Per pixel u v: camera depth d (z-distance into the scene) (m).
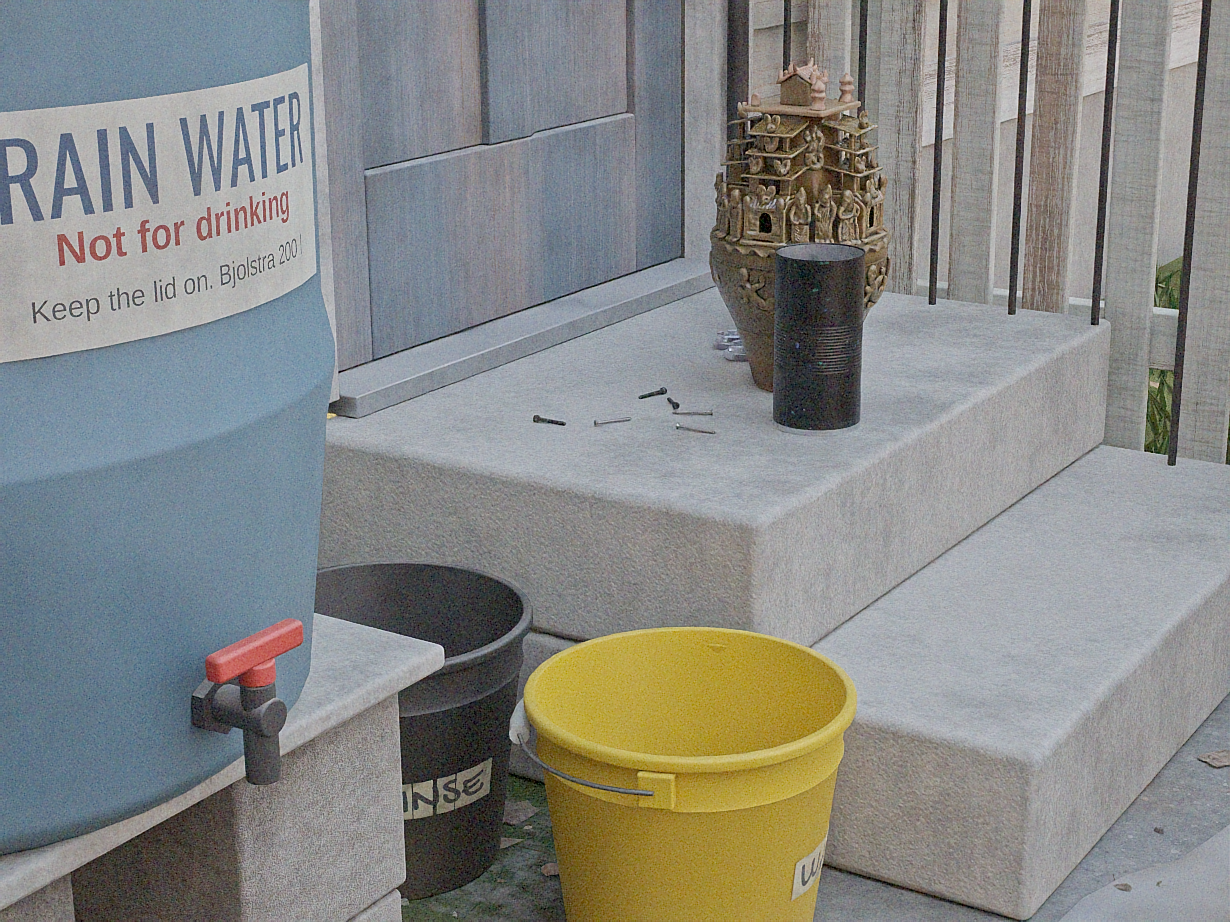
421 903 2.027
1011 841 1.956
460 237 2.614
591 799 1.784
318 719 1.498
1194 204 2.664
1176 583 2.347
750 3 3.029
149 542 1.251
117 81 1.165
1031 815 1.940
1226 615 2.407
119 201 1.181
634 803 1.757
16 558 1.198
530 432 2.316
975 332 2.747
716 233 2.421
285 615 1.399
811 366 2.270
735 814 1.758
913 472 2.319
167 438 1.235
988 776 1.951
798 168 2.362
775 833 1.785
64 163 1.152
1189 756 2.329
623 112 2.919
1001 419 2.522
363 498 2.303
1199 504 2.615
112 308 1.193
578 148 2.808
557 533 2.164
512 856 2.117
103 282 1.184
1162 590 2.326
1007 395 2.526
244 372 1.289
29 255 1.152
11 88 1.126
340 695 1.525
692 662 2.007
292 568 1.398
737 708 2.005
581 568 2.158
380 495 2.288
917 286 3.196
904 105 3.105
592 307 2.782
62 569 1.217
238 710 1.307
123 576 1.246
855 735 2.022
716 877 1.781
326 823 1.574
